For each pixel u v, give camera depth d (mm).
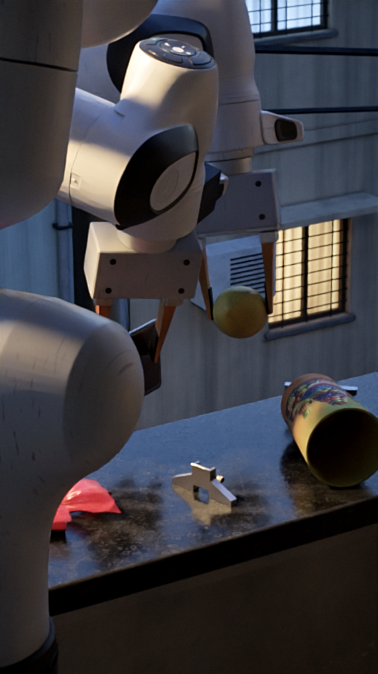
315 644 1736
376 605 1759
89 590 1562
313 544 1694
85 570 1571
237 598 1671
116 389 1068
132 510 1676
